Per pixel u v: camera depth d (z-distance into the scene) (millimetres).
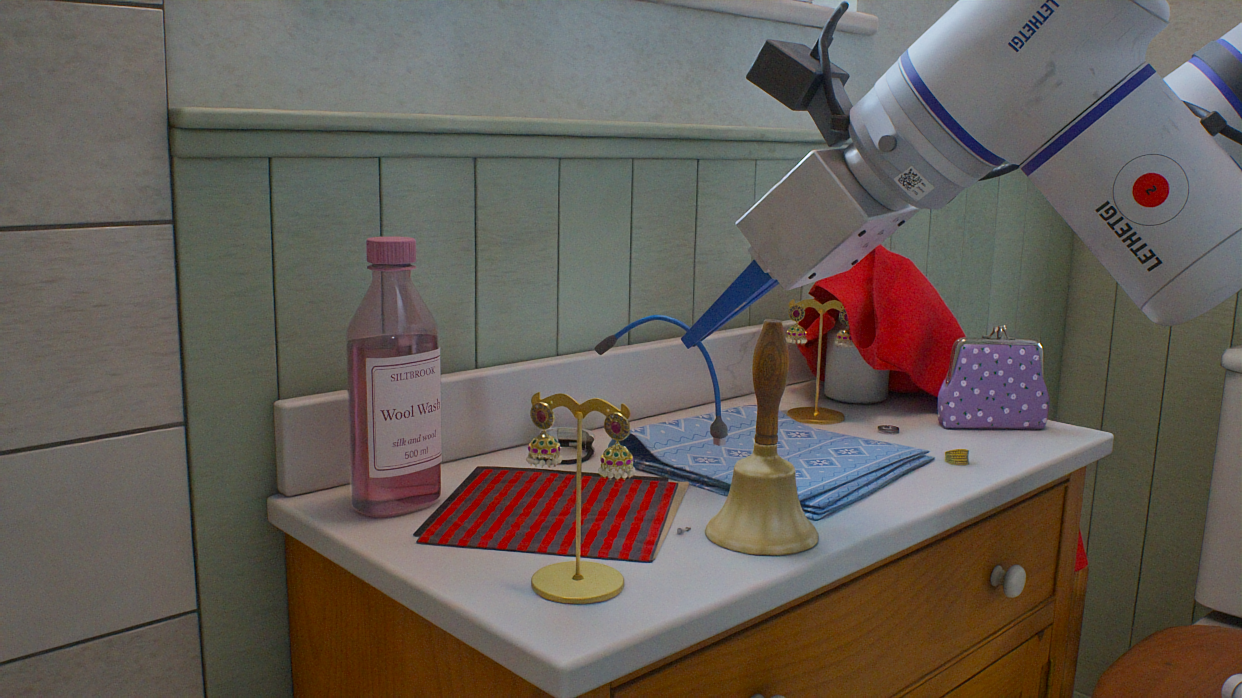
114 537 769
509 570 701
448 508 806
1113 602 1831
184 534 806
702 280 1165
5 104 676
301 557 833
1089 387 1821
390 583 702
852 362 1164
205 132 761
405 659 730
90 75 709
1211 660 1316
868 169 721
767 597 694
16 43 674
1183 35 1652
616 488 862
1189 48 1648
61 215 711
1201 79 737
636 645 612
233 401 814
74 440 741
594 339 1067
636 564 717
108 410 752
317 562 813
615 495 845
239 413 819
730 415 1022
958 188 709
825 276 789
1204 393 1682
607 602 656
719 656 705
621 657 605
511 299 986
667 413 1118
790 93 737
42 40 685
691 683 689
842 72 768
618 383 1060
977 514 887
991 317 1641
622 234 1072
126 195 739
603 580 679
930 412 1146
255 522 842
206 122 752
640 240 1090
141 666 797
